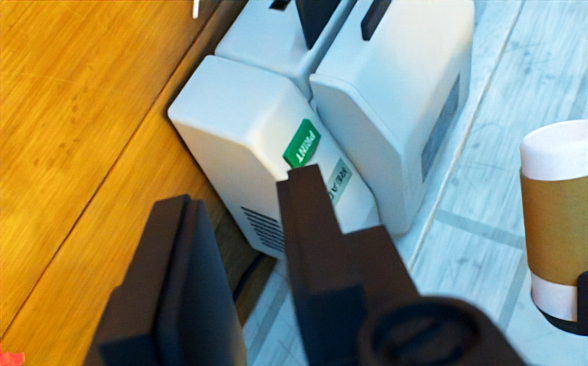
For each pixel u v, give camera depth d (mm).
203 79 413
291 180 86
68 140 342
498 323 590
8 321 343
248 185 438
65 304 382
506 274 608
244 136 379
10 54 292
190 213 86
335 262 61
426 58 442
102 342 56
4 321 340
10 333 347
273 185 414
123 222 408
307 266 61
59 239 359
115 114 369
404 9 425
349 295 56
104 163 374
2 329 341
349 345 58
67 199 355
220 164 430
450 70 477
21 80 302
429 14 444
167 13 383
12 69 295
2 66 290
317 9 397
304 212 74
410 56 429
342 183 452
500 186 655
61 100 328
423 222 625
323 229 68
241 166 413
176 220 81
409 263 609
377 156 440
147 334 56
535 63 716
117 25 348
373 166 456
